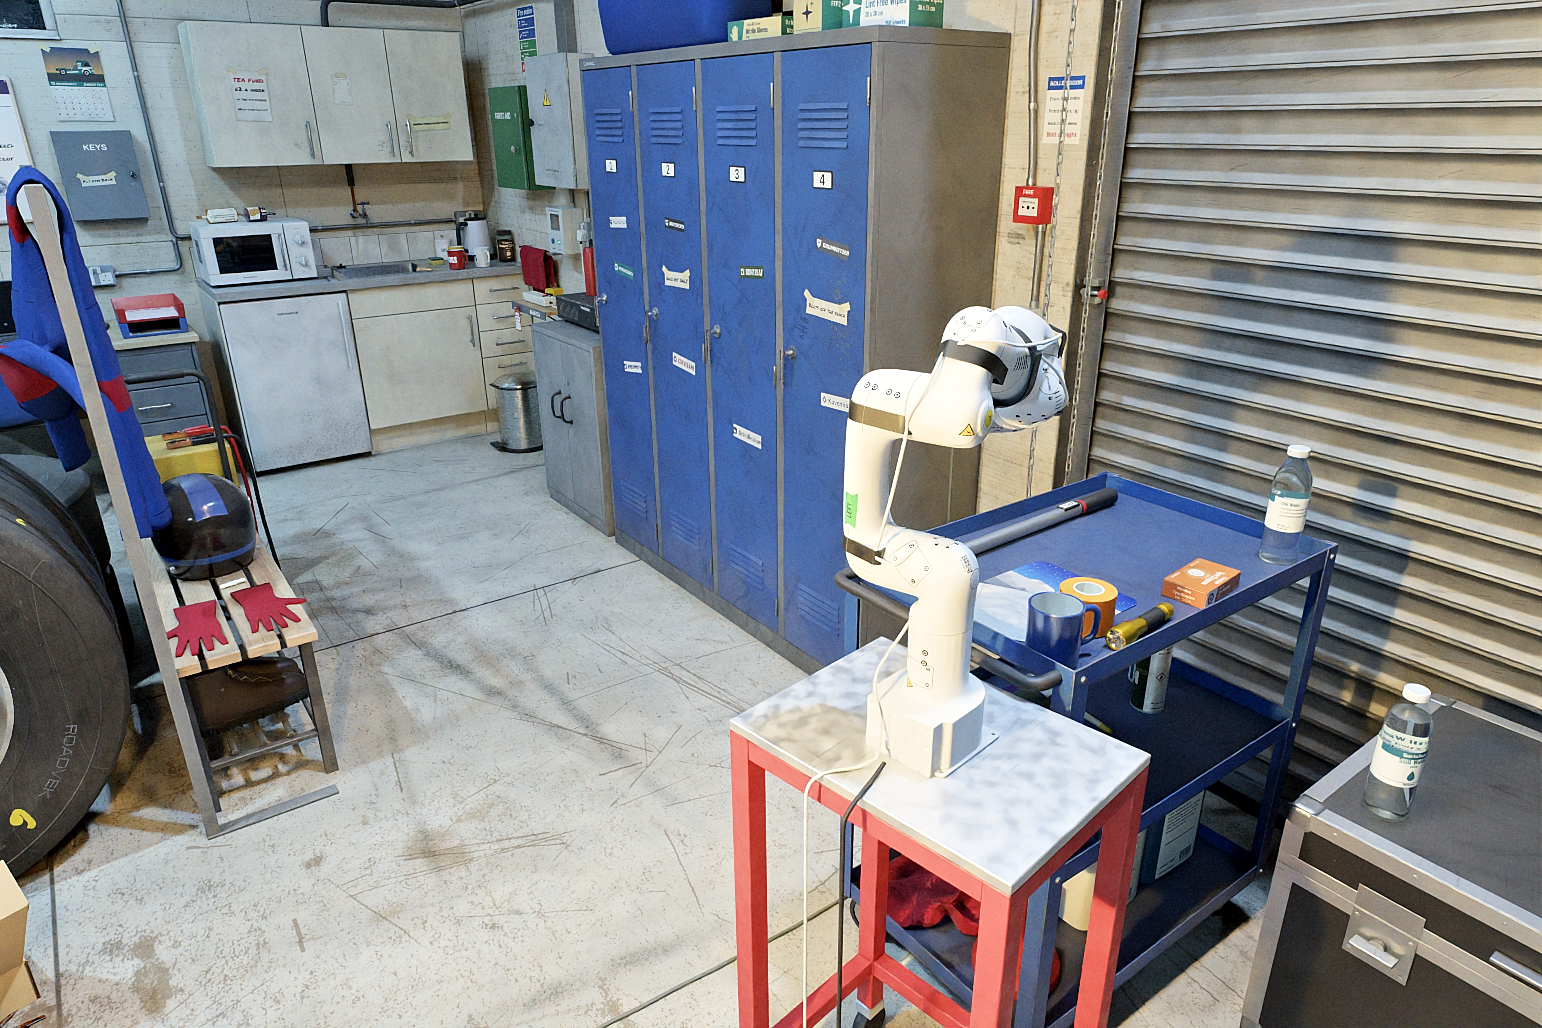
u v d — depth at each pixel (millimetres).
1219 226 2202
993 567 1768
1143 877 2015
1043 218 2438
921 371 2599
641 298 3367
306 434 4814
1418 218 1885
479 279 5097
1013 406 1251
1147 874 2010
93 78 4378
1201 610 1534
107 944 2063
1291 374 2139
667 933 2081
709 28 2874
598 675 3053
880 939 1745
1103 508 2032
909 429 1138
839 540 2752
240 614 2479
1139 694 1964
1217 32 2102
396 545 4003
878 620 2798
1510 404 1832
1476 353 1858
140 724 2819
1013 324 1216
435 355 5081
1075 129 2349
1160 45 2222
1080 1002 1418
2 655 2039
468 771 2605
